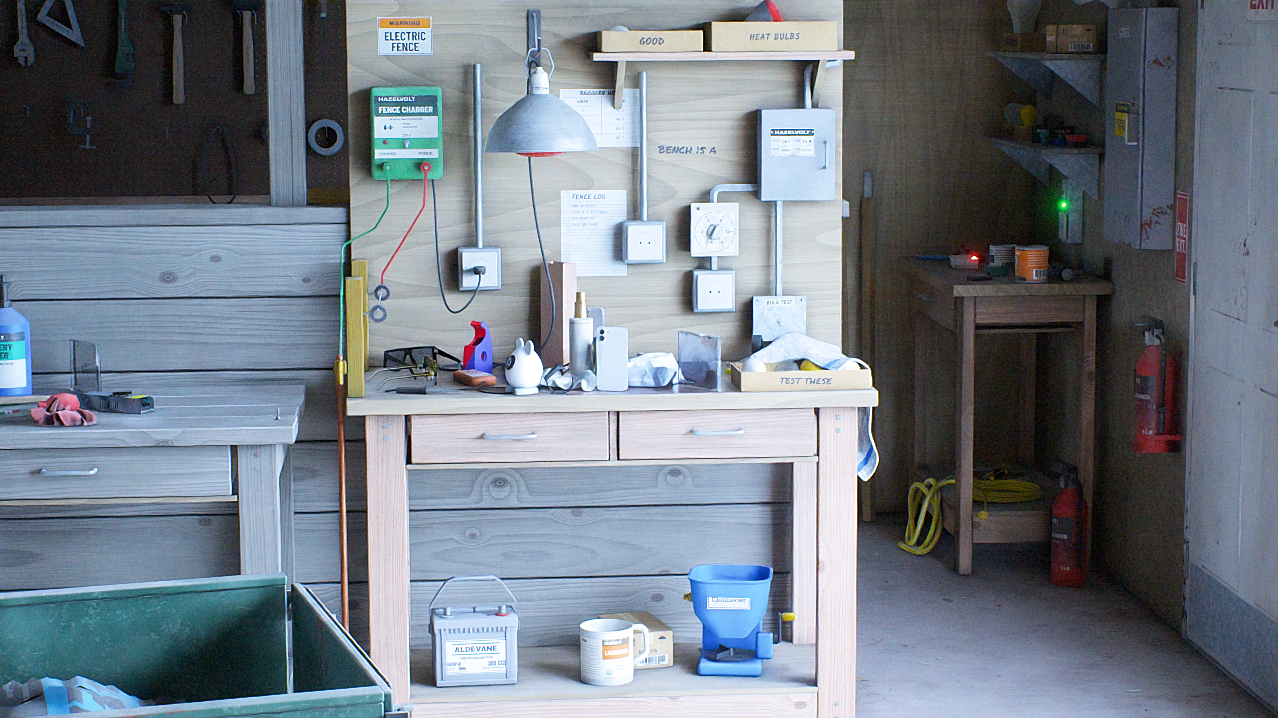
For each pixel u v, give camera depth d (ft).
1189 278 22.456
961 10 27.841
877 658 22.125
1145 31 22.650
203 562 19.901
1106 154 23.903
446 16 19.387
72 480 17.679
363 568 20.014
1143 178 22.828
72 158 27.187
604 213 19.702
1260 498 20.570
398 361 19.170
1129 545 24.550
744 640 19.454
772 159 19.489
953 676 21.512
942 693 20.977
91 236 19.463
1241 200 20.915
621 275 19.783
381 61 19.394
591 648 18.814
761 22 19.051
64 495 17.689
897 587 24.855
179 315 19.609
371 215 19.556
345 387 19.796
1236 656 21.270
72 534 19.784
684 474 20.117
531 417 18.254
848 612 18.696
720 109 19.663
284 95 19.691
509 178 19.604
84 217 19.425
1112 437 25.105
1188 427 22.515
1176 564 22.994
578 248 19.724
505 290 19.726
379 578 18.367
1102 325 25.413
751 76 19.647
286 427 17.664
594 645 18.796
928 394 28.429
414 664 19.482
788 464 20.176
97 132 27.170
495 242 19.666
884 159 28.007
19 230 19.412
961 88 27.965
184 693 12.959
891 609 23.940
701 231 19.601
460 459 18.255
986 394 28.485
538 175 19.619
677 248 19.791
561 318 19.465
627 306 19.823
